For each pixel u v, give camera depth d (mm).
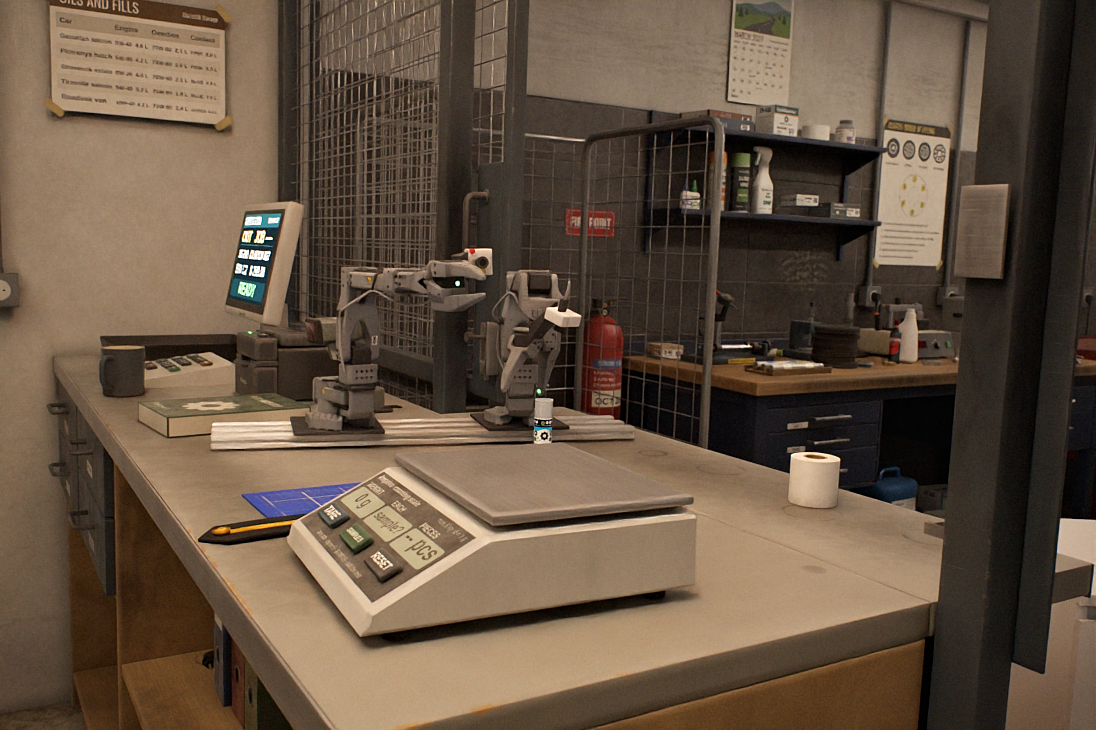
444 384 1845
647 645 792
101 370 1859
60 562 2600
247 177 2728
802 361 3220
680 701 768
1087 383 3798
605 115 3310
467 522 835
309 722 680
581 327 3130
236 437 1452
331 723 649
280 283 2087
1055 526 867
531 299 1380
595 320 3253
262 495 1205
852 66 3888
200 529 1064
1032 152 829
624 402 3498
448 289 1263
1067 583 1034
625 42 3326
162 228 2630
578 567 838
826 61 3813
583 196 3081
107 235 2562
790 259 3831
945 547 906
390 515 910
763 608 885
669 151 3466
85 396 1907
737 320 3727
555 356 1414
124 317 2608
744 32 3573
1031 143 826
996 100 847
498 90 3102
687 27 3451
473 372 1870
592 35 3255
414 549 825
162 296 2651
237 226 2730
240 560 966
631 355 3459
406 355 2008
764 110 3530
